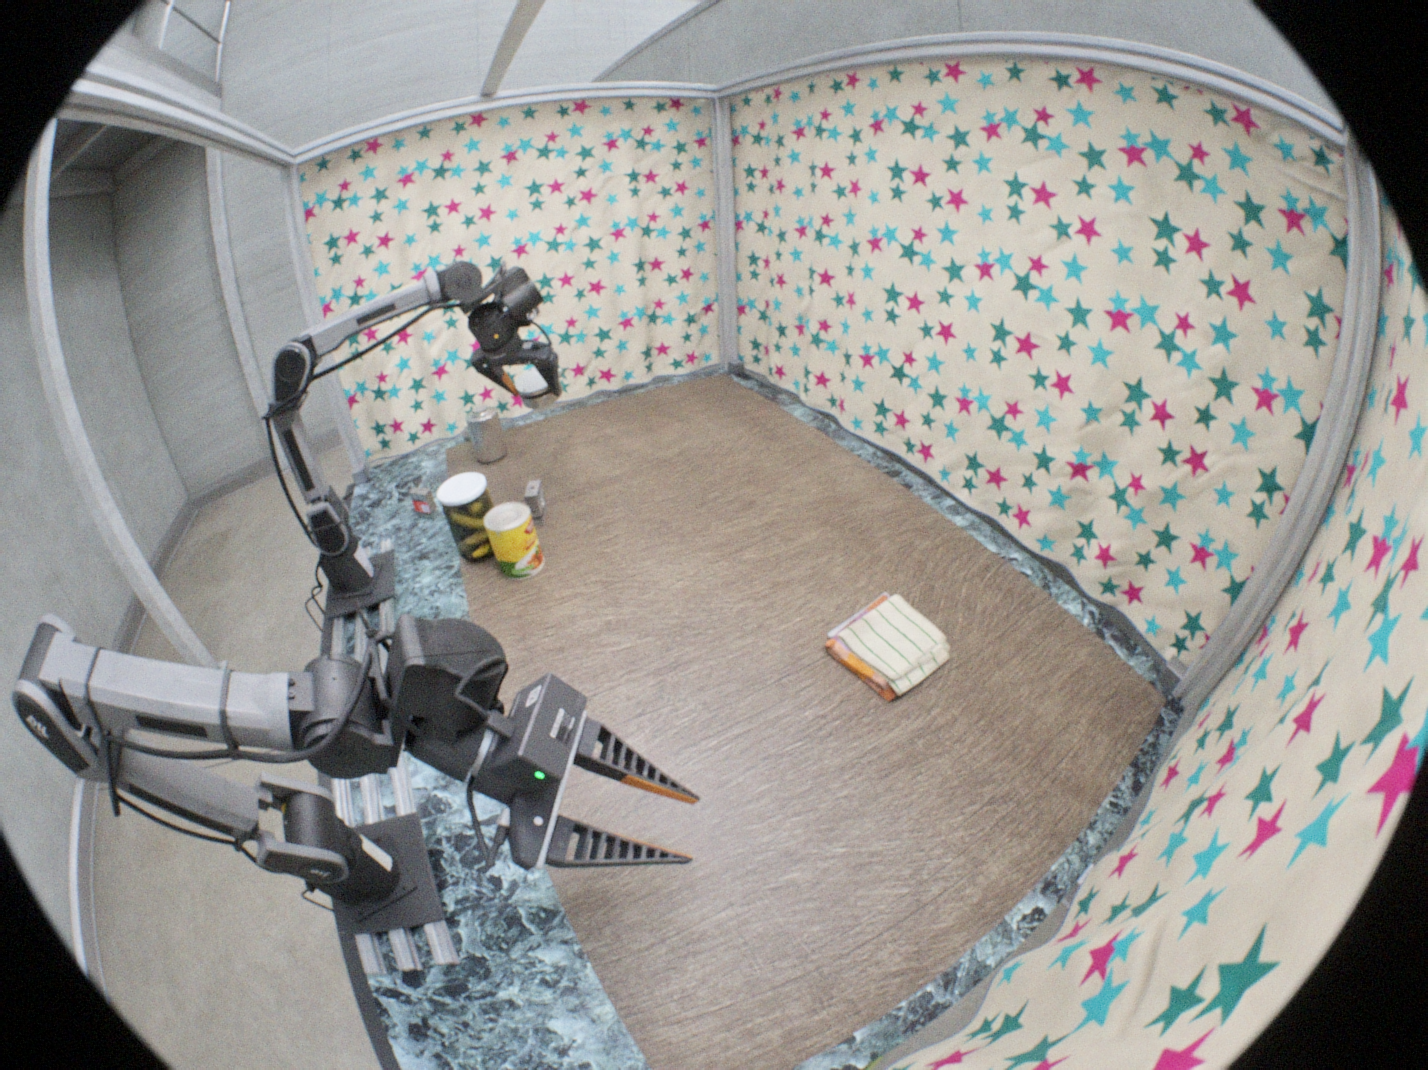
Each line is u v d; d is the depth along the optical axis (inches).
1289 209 5.66
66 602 37.72
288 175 24.59
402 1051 7.96
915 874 15.32
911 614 25.81
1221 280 11.91
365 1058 18.25
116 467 65.74
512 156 36.33
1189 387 16.23
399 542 34.60
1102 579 25.08
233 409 107.09
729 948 13.73
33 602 25.13
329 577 27.72
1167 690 19.21
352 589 28.22
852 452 41.85
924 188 27.47
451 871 15.85
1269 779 4.75
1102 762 17.16
